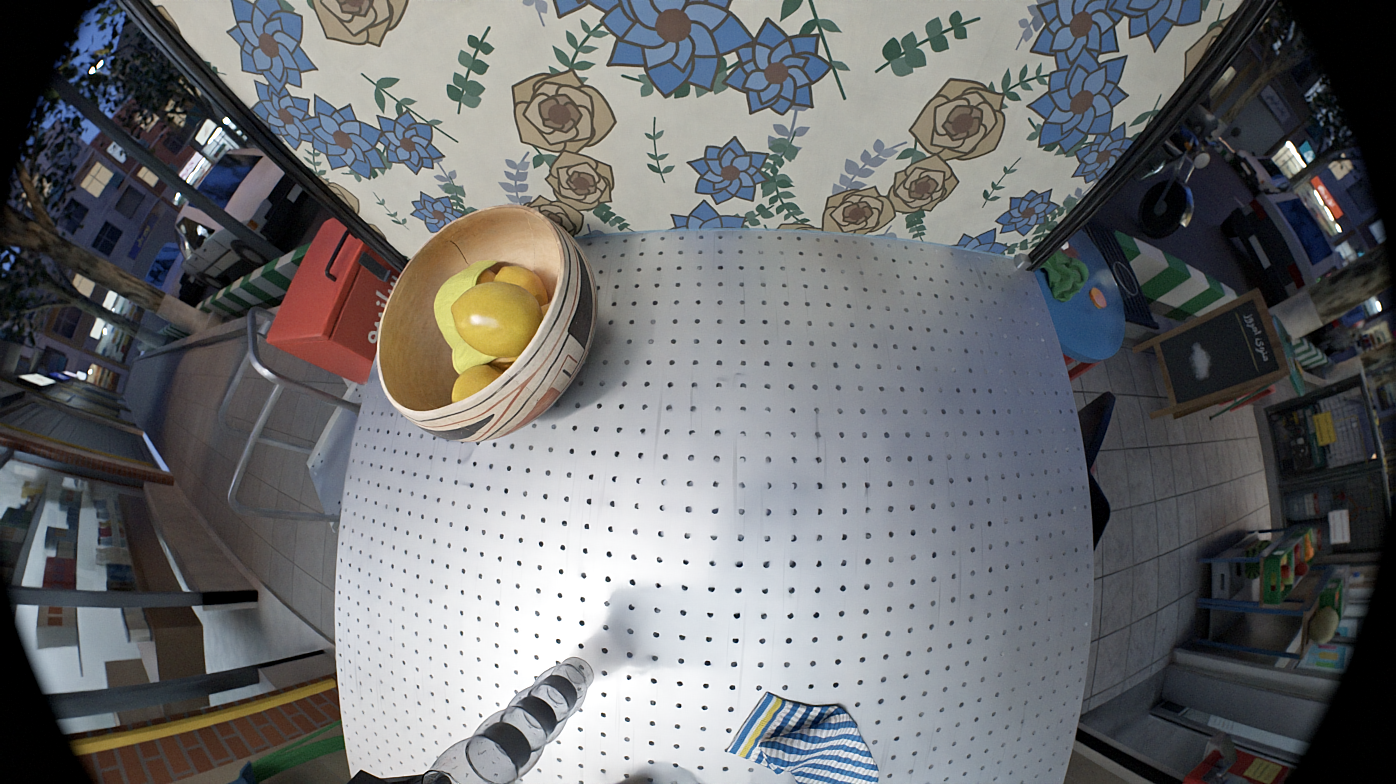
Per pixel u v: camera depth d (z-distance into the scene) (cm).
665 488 32.8
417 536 33.1
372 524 34.0
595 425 35.5
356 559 32.6
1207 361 65.4
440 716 25.7
